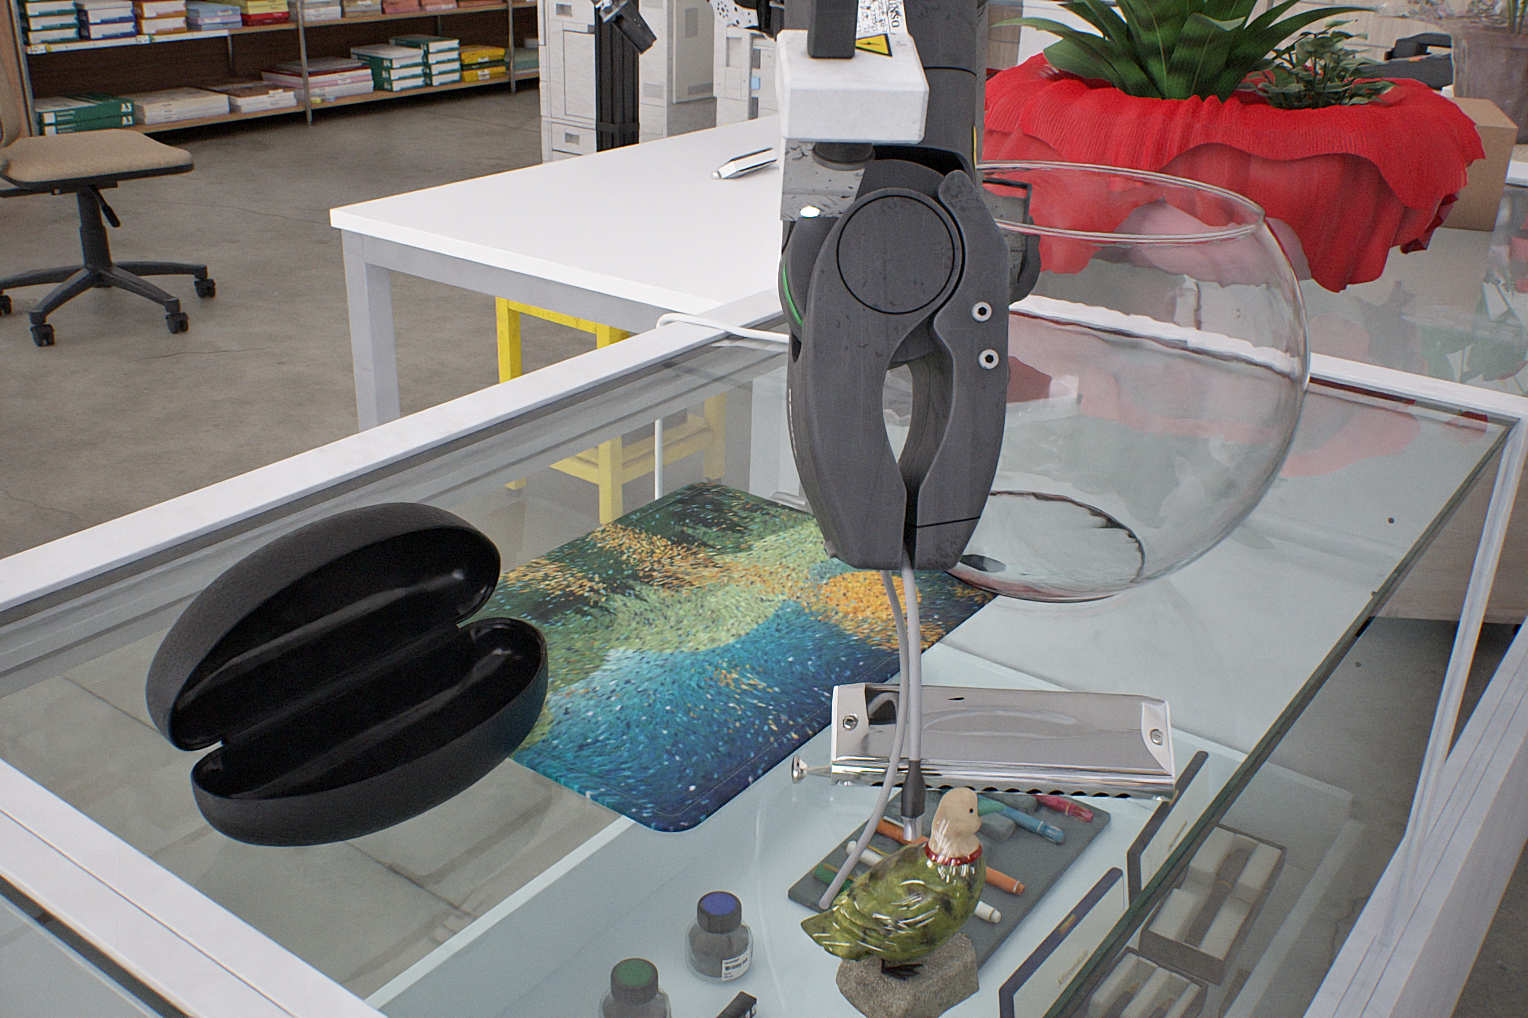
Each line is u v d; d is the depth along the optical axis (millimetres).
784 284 496
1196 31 1261
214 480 3222
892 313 464
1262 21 1323
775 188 2462
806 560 811
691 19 4956
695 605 760
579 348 4119
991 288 466
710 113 5194
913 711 462
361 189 5826
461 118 7311
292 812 550
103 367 3859
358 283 2266
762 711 669
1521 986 1897
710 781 619
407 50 7392
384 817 568
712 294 1883
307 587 620
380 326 2302
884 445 467
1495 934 1988
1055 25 1352
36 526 2988
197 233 5132
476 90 8102
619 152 2699
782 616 752
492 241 2090
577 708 667
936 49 475
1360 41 6452
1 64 3706
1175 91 1355
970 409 467
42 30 5874
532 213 2250
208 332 4148
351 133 6871
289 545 577
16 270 4651
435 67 7523
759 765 630
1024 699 621
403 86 7389
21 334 4082
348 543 583
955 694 623
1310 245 1292
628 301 1954
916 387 537
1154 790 612
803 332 478
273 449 3391
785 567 802
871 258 463
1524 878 2099
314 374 3859
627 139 2901
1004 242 466
